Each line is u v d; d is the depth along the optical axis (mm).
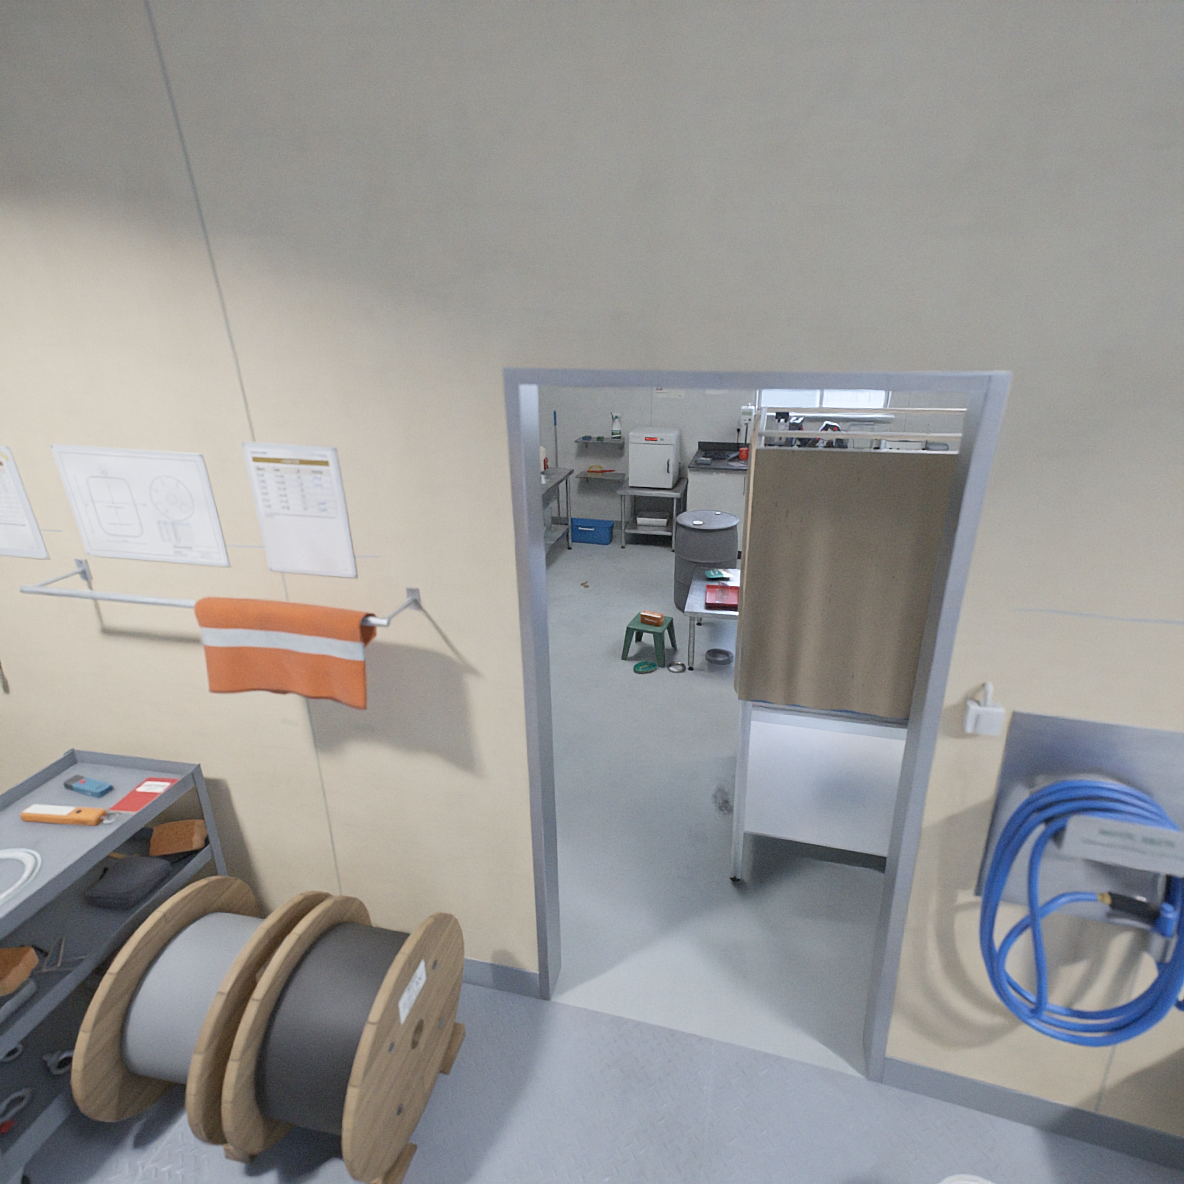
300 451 1884
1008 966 1976
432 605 1979
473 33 1444
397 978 1909
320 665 1901
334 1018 1916
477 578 1912
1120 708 1647
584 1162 2046
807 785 3136
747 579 2387
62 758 2394
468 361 1690
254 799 2432
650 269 1522
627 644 4628
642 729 3924
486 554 1878
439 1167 2043
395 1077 1960
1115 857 1563
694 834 3175
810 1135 2109
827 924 2748
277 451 1900
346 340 1742
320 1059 1880
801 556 2322
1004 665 1669
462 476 1808
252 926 2201
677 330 1555
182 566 2125
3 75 1699
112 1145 2135
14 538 2216
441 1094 2207
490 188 1538
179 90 1618
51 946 2148
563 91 1442
